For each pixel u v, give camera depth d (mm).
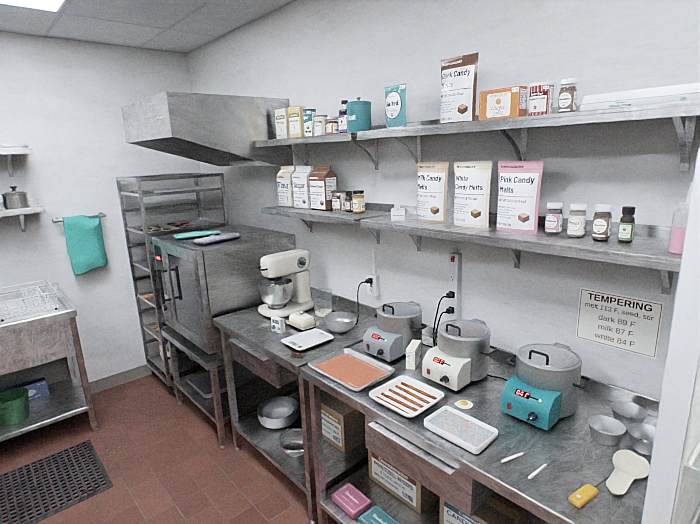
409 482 2012
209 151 3240
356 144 2156
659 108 1110
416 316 1977
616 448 1348
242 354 2380
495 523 1748
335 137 2041
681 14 1258
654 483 943
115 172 3422
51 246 3220
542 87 1432
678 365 867
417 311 2027
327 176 2353
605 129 1457
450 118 1706
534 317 1775
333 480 2253
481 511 1808
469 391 1697
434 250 2091
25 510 2367
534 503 1165
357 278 2554
